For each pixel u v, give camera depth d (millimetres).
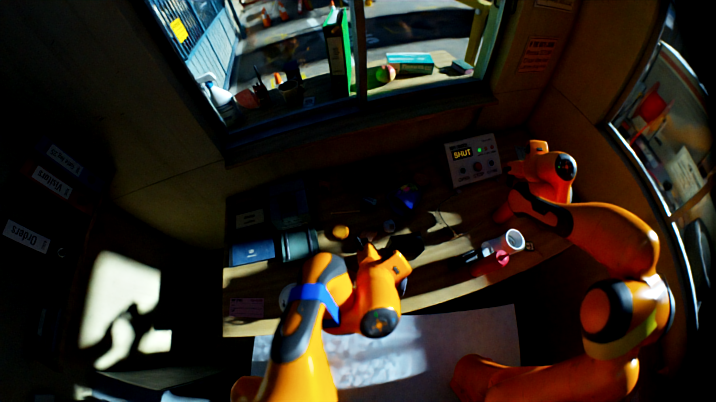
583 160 458
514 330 497
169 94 582
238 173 938
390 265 431
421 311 1141
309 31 4062
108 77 488
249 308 762
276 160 894
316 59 3181
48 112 511
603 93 284
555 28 339
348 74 789
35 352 409
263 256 843
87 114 567
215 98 834
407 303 617
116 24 378
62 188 560
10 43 284
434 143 876
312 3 5676
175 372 889
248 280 826
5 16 221
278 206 789
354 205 863
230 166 823
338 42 645
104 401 539
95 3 317
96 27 366
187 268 1555
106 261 911
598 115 336
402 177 860
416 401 511
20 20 255
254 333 709
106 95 533
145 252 1195
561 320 575
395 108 732
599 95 305
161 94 576
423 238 708
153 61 487
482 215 666
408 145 879
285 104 937
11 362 330
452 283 596
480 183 728
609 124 314
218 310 1533
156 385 625
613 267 120
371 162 947
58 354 386
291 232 851
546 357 622
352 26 546
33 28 291
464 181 729
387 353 633
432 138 848
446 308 1094
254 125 844
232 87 3448
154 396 531
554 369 173
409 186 730
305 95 933
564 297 580
